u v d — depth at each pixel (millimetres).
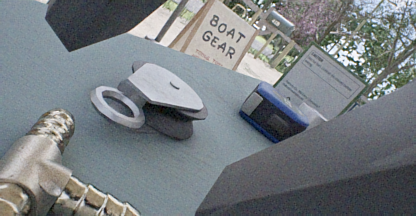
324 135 61
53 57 195
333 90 508
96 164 141
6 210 80
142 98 179
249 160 73
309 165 54
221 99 372
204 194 178
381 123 53
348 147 52
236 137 294
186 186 173
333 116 510
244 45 3083
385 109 56
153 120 197
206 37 2913
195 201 167
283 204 51
